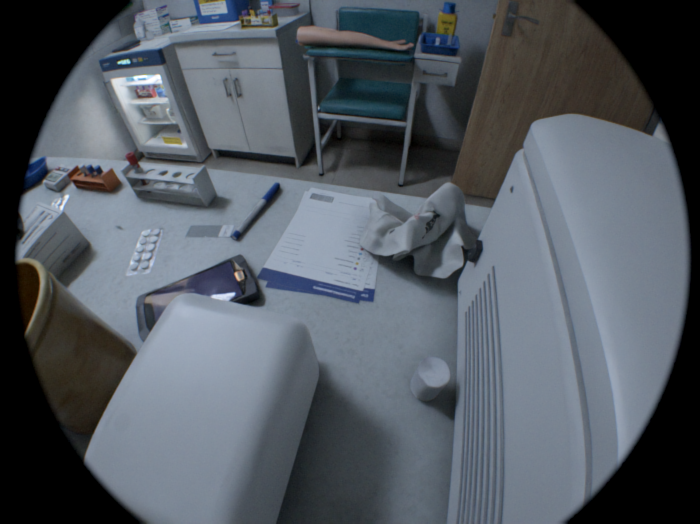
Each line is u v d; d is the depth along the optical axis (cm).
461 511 19.7
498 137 156.3
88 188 54.5
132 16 174.6
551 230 16.5
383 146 228.4
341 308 37.4
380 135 229.8
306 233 45.8
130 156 46.4
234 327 21.7
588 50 111.7
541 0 103.1
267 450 17.5
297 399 22.0
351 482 25.6
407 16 157.0
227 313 22.5
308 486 25.4
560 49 116.1
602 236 13.0
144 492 14.5
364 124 226.5
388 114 160.3
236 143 201.9
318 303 37.9
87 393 23.9
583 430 10.4
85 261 42.4
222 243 44.6
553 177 17.3
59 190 54.8
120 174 57.6
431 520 23.4
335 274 40.8
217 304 23.2
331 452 27.3
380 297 38.5
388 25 163.2
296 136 194.3
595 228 13.5
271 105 174.6
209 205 50.4
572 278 13.6
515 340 18.2
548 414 12.7
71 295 24.6
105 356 26.4
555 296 14.8
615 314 10.8
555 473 10.8
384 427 28.7
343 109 163.9
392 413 29.6
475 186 183.3
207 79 168.8
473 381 24.3
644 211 13.6
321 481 25.7
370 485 25.4
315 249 43.7
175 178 47.4
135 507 14.0
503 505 14.2
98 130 180.5
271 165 212.3
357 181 199.6
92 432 26.3
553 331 13.9
